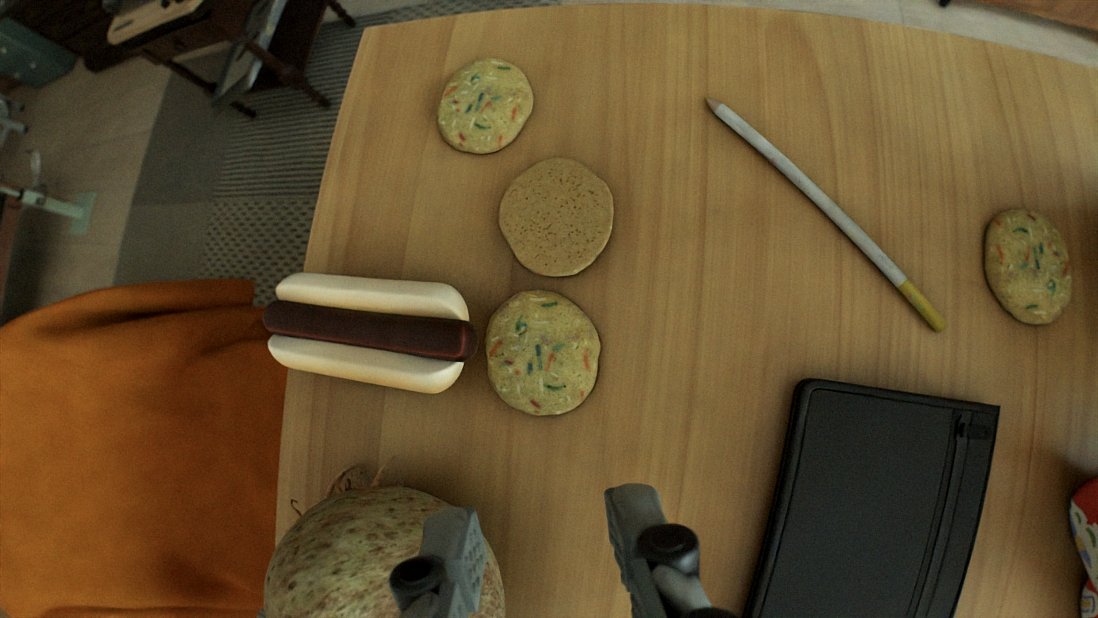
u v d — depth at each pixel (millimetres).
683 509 251
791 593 215
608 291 278
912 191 245
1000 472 211
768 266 260
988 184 233
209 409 640
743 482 246
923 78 250
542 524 267
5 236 1399
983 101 239
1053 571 190
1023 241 213
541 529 267
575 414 272
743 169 270
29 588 366
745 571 238
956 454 205
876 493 213
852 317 245
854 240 245
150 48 917
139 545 530
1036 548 196
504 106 297
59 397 446
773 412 248
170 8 765
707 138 277
